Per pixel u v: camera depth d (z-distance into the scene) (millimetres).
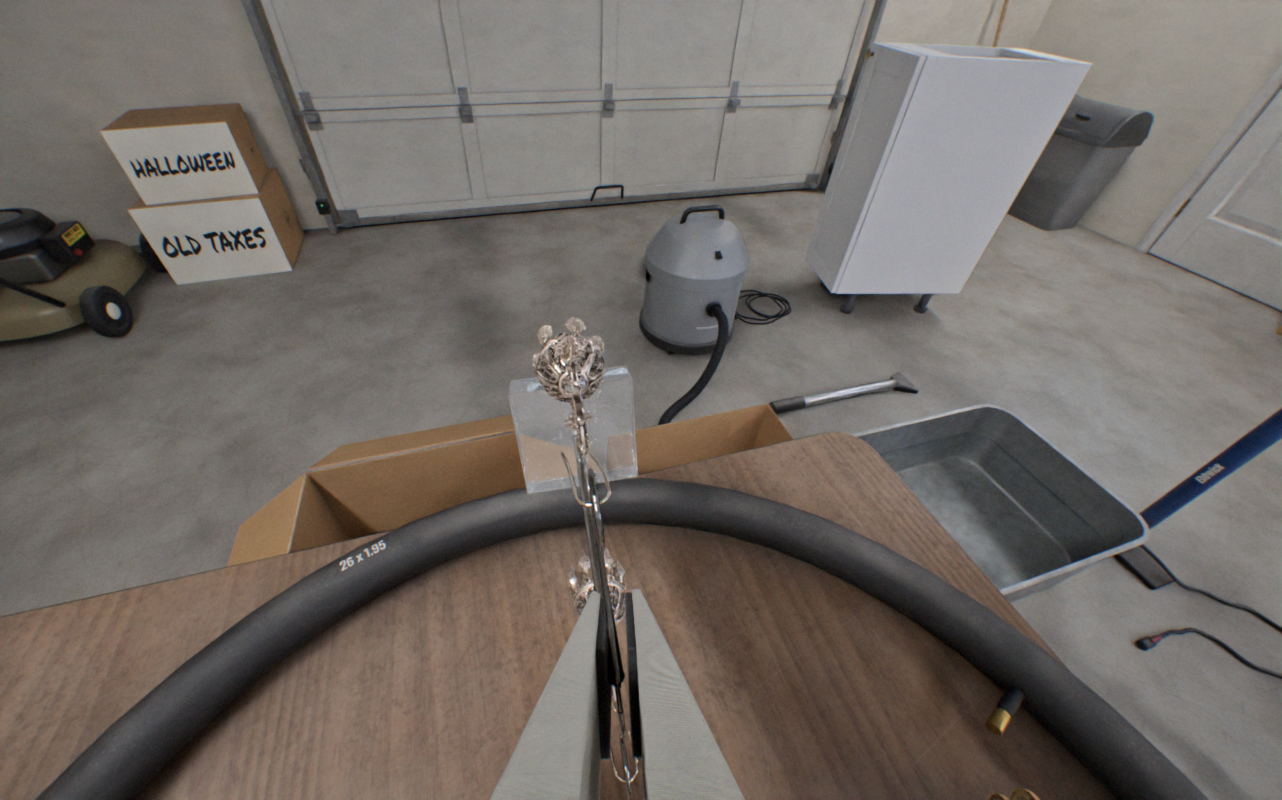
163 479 1250
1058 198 2578
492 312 1881
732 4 2236
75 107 1839
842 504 383
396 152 2238
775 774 253
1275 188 2059
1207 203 2266
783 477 401
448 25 1981
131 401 1456
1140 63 2401
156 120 1708
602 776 250
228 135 1741
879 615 318
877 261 1777
